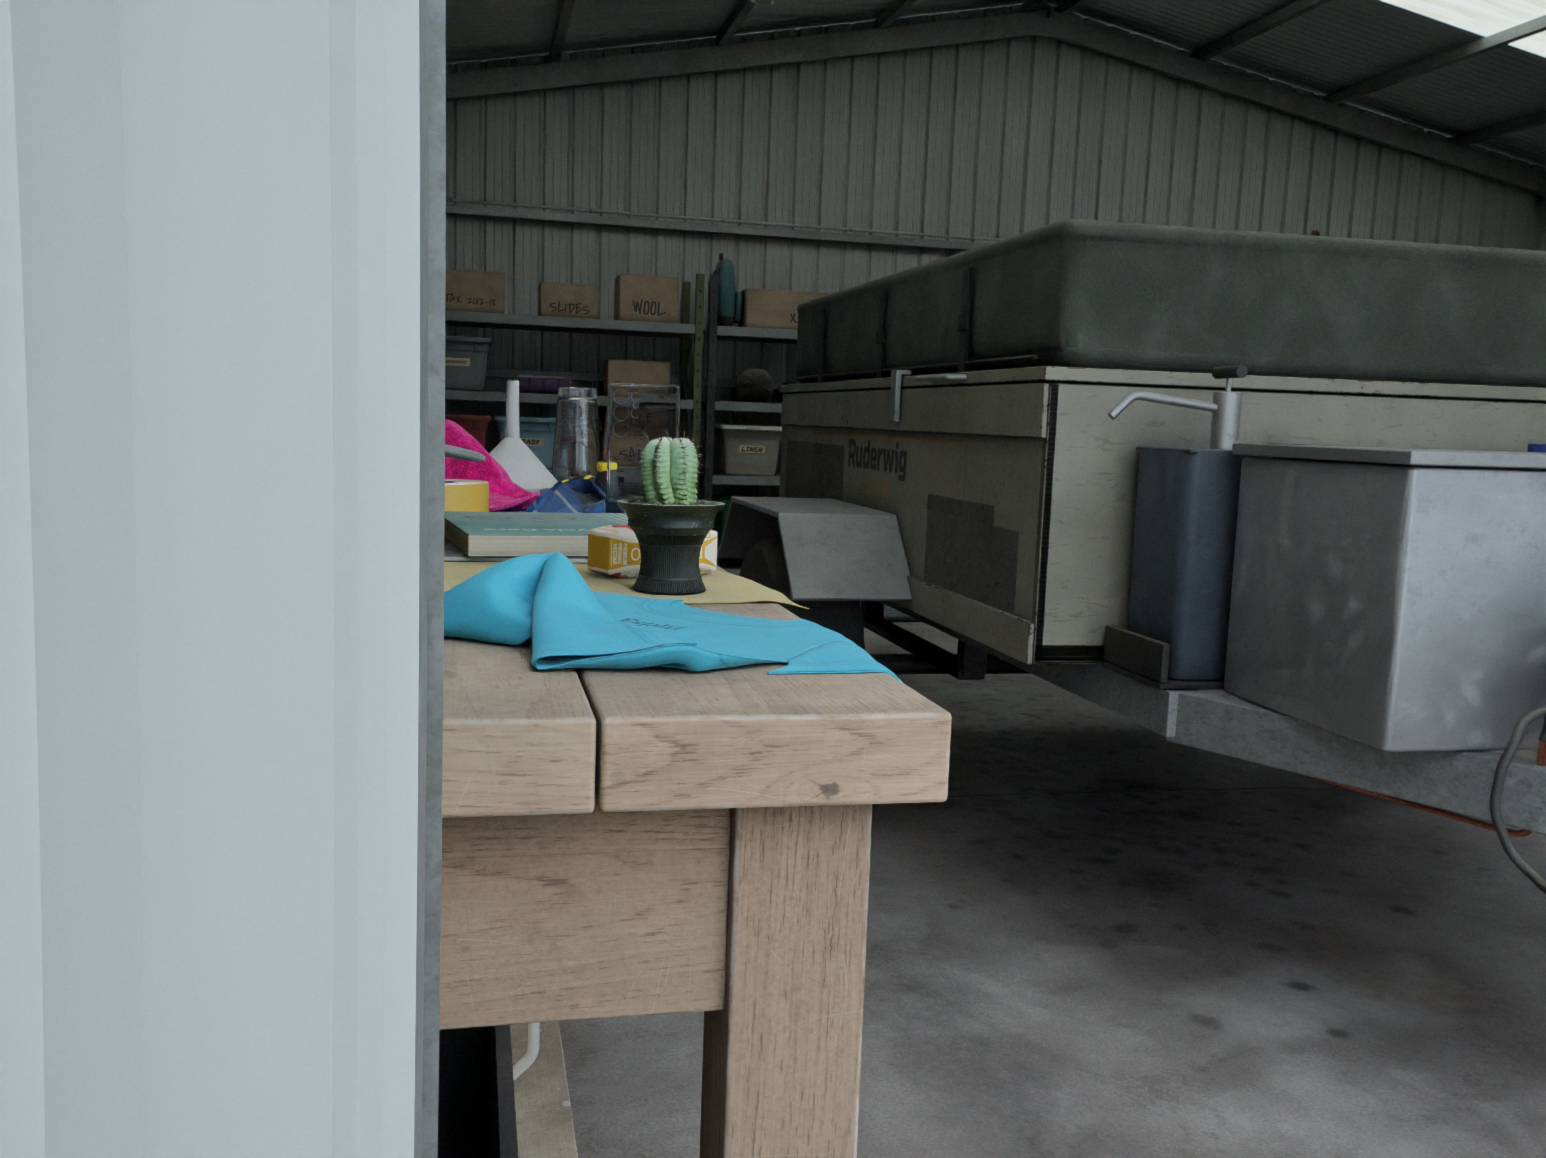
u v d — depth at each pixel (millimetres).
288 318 319
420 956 380
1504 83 9228
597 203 9074
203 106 309
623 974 661
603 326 8487
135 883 326
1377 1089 2101
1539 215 10679
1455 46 8840
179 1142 337
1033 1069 2113
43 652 294
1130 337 2493
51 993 303
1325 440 2579
